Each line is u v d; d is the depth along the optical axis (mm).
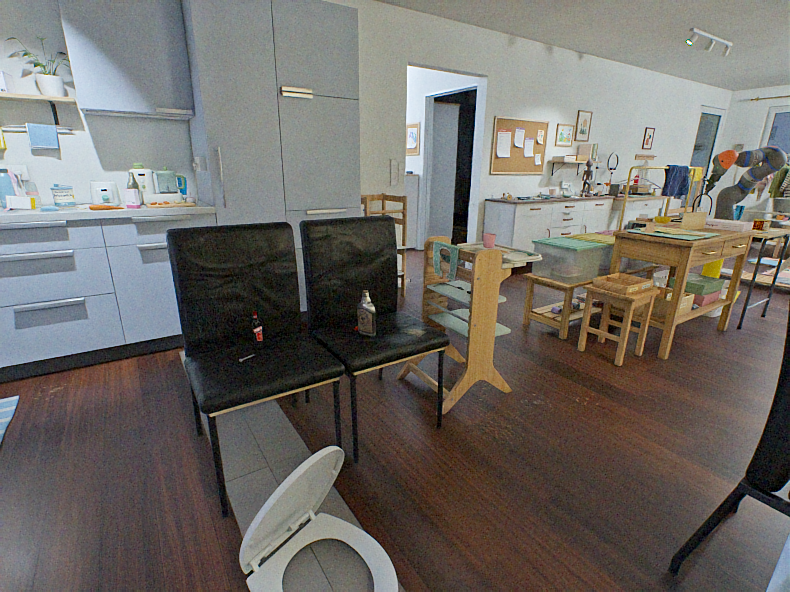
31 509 1444
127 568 1239
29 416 1969
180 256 1489
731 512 1466
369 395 2182
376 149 3736
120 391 2193
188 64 2514
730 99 7154
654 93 5868
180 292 1509
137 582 1198
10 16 2299
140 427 1897
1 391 2180
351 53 2769
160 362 2515
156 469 1639
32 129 2426
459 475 1626
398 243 4145
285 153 2708
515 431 1900
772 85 6597
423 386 2277
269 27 2463
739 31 4024
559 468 1670
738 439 1862
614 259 2791
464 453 1751
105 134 2657
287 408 2058
